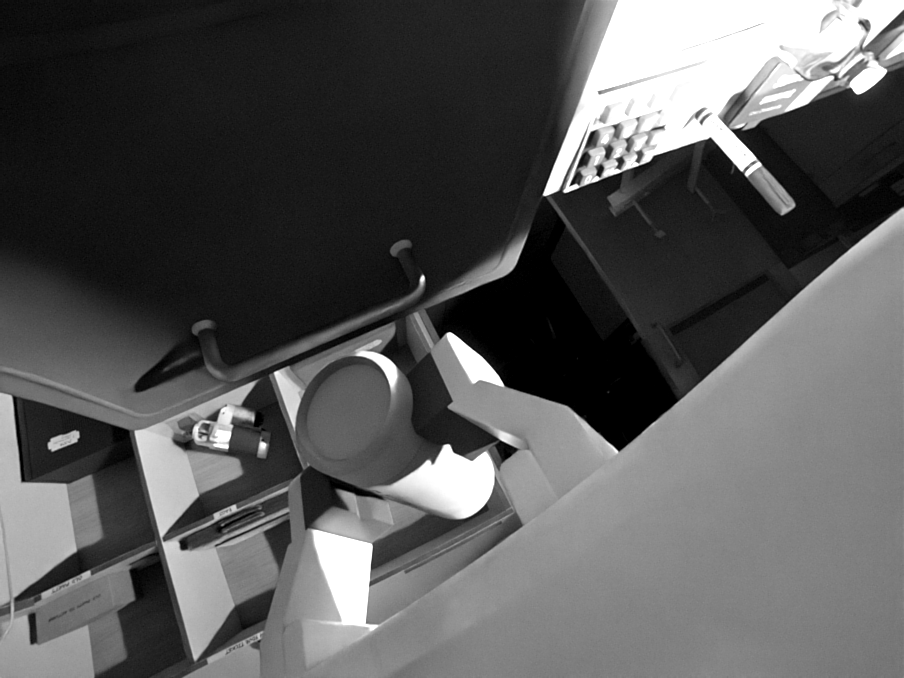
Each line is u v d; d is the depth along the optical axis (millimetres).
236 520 1195
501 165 203
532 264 3039
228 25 96
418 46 126
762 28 230
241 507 1178
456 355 79
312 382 86
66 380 180
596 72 227
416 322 1428
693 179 1661
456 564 1461
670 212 2063
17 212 109
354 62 121
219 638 1166
